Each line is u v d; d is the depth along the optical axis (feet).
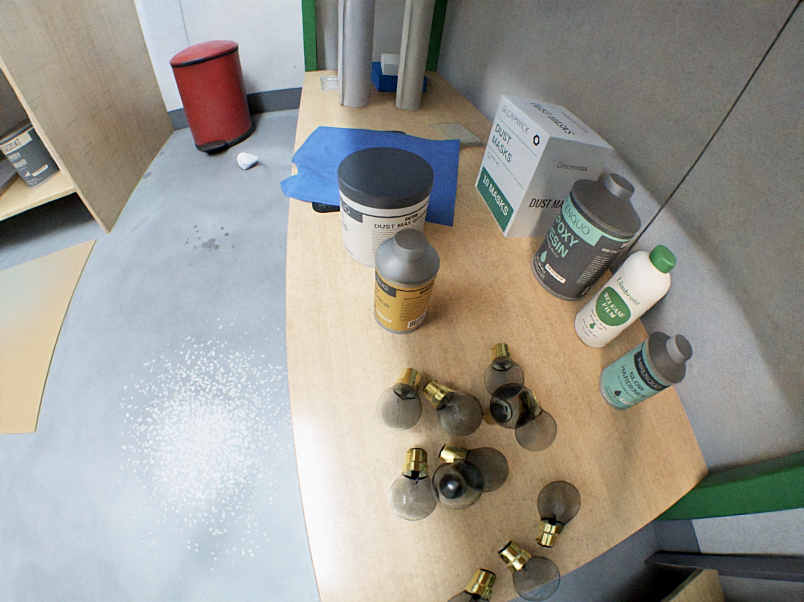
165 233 2.267
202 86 2.375
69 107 1.421
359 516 0.837
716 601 0.702
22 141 1.411
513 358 1.205
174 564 1.027
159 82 2.778
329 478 0.894
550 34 1.620
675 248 1.221
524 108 1.247
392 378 1.113
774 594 0.505
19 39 0.766
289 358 1.111
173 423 1.456
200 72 2.244
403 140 2.085
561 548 0.798
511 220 1.511
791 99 0.484
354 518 0.831
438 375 1.137
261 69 3.186
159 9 2.023
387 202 1.065
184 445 1.401
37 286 1.767
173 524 1.147
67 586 0.749
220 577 1.050
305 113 2.316
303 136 2.056
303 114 2.302
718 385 1.019
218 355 1.737
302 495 0.851
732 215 0.876
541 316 1.336
